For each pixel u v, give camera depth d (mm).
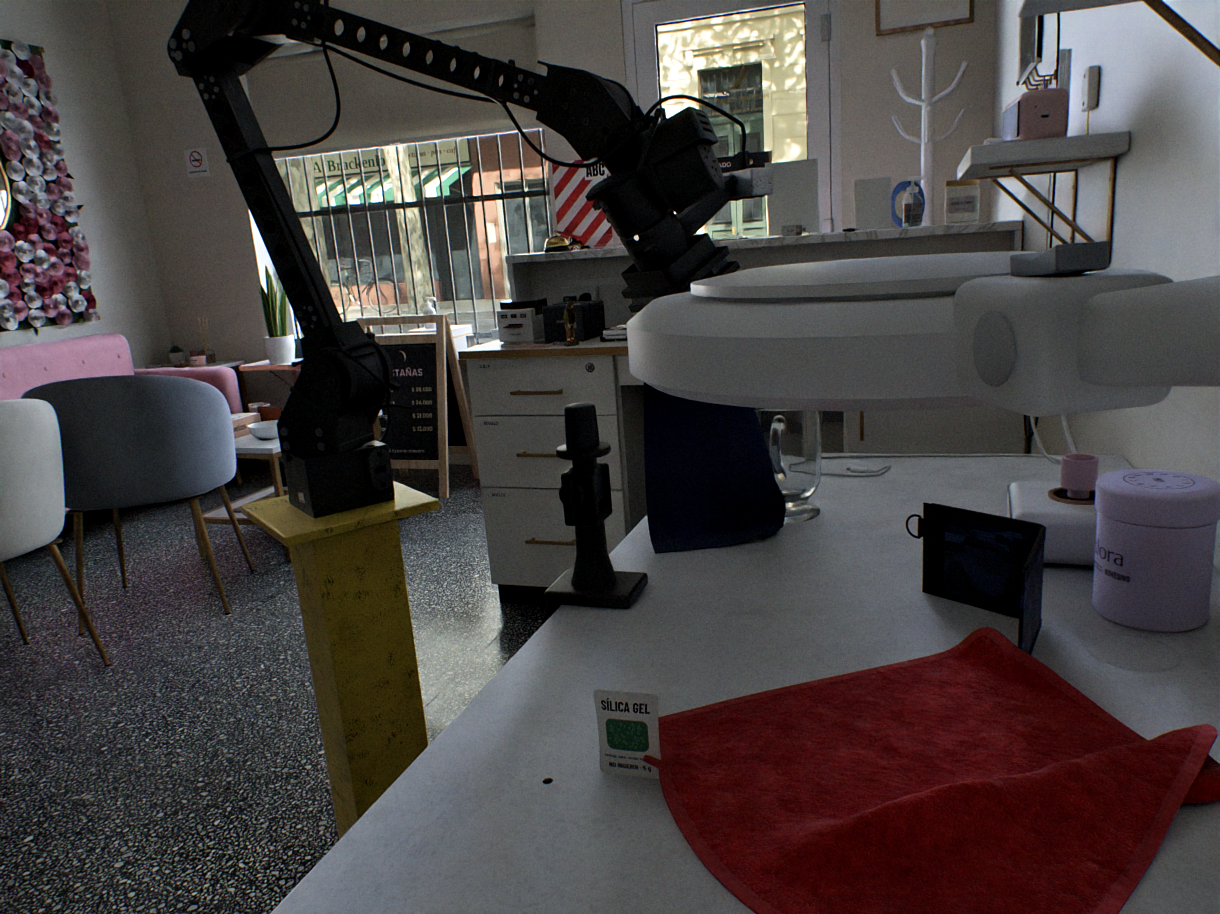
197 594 3042
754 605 761
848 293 214
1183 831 451
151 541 3684
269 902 1546
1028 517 786
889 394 197
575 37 3918
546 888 443
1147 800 462
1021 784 469
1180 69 908
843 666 645
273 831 1739
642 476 2635
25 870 1675
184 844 1718
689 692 623
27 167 4174
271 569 3240
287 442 998
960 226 2378
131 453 2617
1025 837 447
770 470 910
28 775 1998
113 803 1869
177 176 4737
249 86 4628
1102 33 1316
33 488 2277
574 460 771
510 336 2631
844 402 202
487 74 870
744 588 799
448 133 4337
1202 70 836
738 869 443
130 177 4760
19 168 4112
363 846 484
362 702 1052
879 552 863
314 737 2072
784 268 259
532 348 2450
